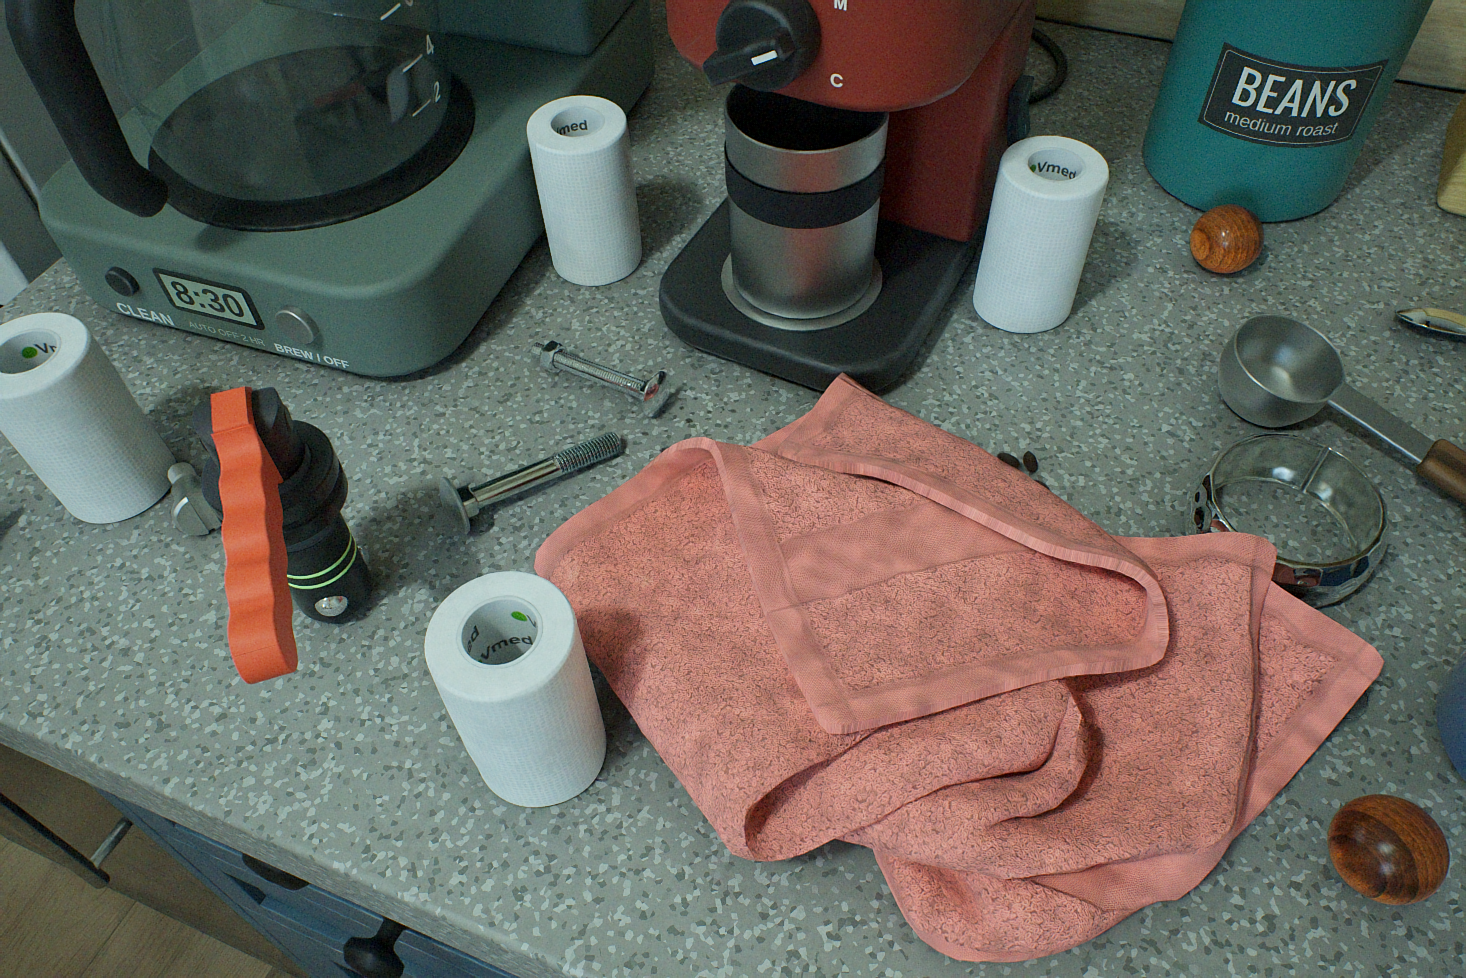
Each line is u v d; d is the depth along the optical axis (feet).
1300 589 1.273
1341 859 1.081
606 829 1.173
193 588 1.382
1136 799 1.096
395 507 1.456
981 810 1.036
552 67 1.780
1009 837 1.038
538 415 1.554
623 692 1.180
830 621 1.179
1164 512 1.421
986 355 1.608
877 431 1.400
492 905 1.126
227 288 1.518
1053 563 1.252
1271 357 1.545
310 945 2.719
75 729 1.263
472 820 1.183
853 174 1.373
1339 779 1.189
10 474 1.508
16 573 1.403
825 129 1.528
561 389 1.585
